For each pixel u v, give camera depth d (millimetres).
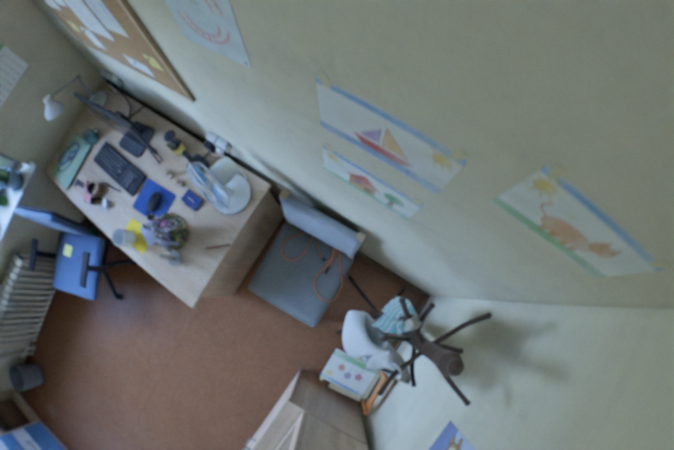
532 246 656
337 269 1941
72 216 2308
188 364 2302
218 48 663
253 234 2034
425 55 374
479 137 459
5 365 1980
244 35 559
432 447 1010
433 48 354
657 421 326
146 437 2182
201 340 2335
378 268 2414
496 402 866
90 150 1798
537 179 449
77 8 810
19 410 2047
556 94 293
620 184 326
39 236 2016
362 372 2029
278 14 449
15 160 1617
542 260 682
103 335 2330
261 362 2309
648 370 415
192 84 1020
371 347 1024
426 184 725
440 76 393
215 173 1435
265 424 1848
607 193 358
